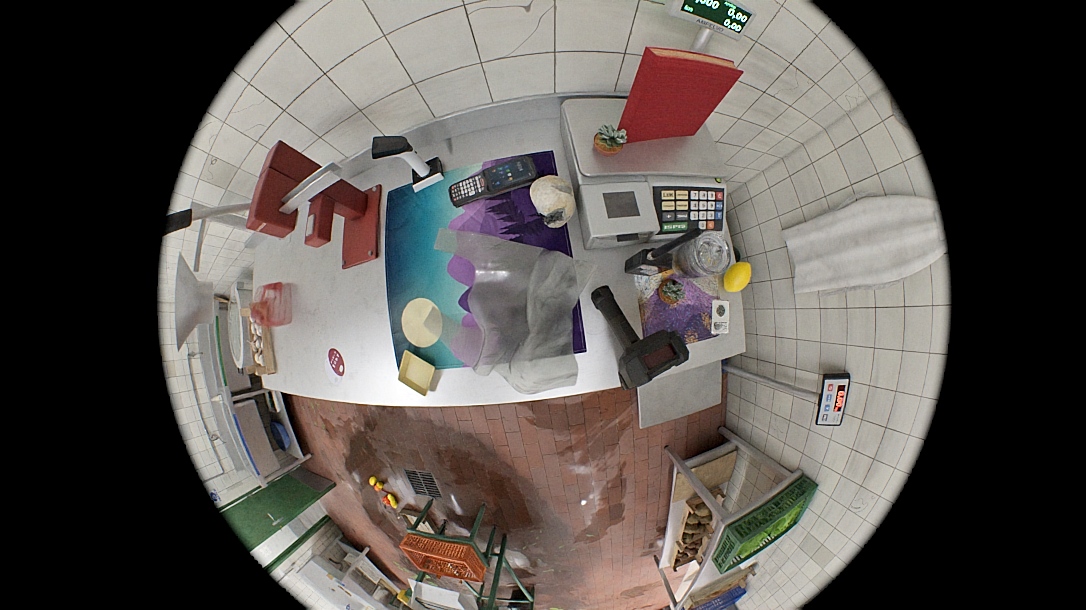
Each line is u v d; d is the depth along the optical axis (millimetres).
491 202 489
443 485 1290
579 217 458
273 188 178
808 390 574
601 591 1226
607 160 371
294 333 480
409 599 398
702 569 492
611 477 1294
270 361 456
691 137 374
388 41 165
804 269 622
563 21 220
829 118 239
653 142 372
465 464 1298
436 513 1278
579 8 188
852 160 242
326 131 293
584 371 478
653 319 478
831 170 366
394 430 1305
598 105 375
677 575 1224
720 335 480
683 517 1054
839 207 373
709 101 256
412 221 488
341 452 1291
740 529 440
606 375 478
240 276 603
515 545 1268
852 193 302
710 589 446
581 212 425
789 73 185
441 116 417
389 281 484
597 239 403
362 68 194
